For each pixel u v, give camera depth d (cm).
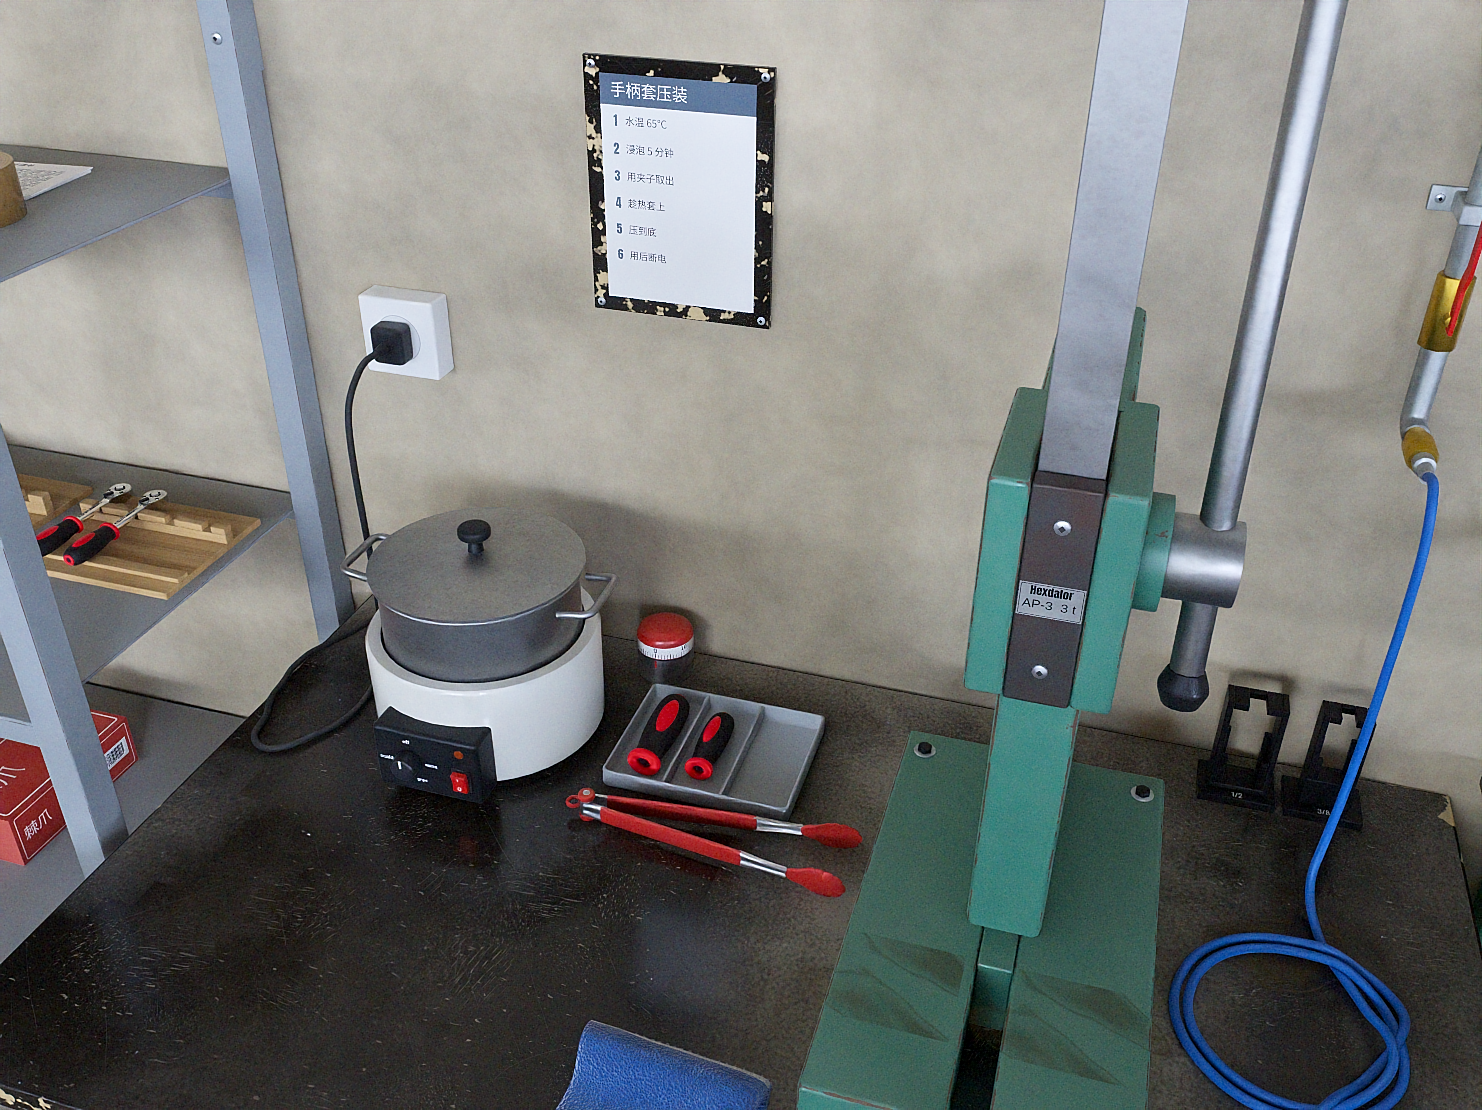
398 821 126.2
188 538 145.2
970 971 102.9
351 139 130.9
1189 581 79.2
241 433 154.2
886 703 142.7
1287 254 73.1
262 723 137.6
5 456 106.8
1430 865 123.1
